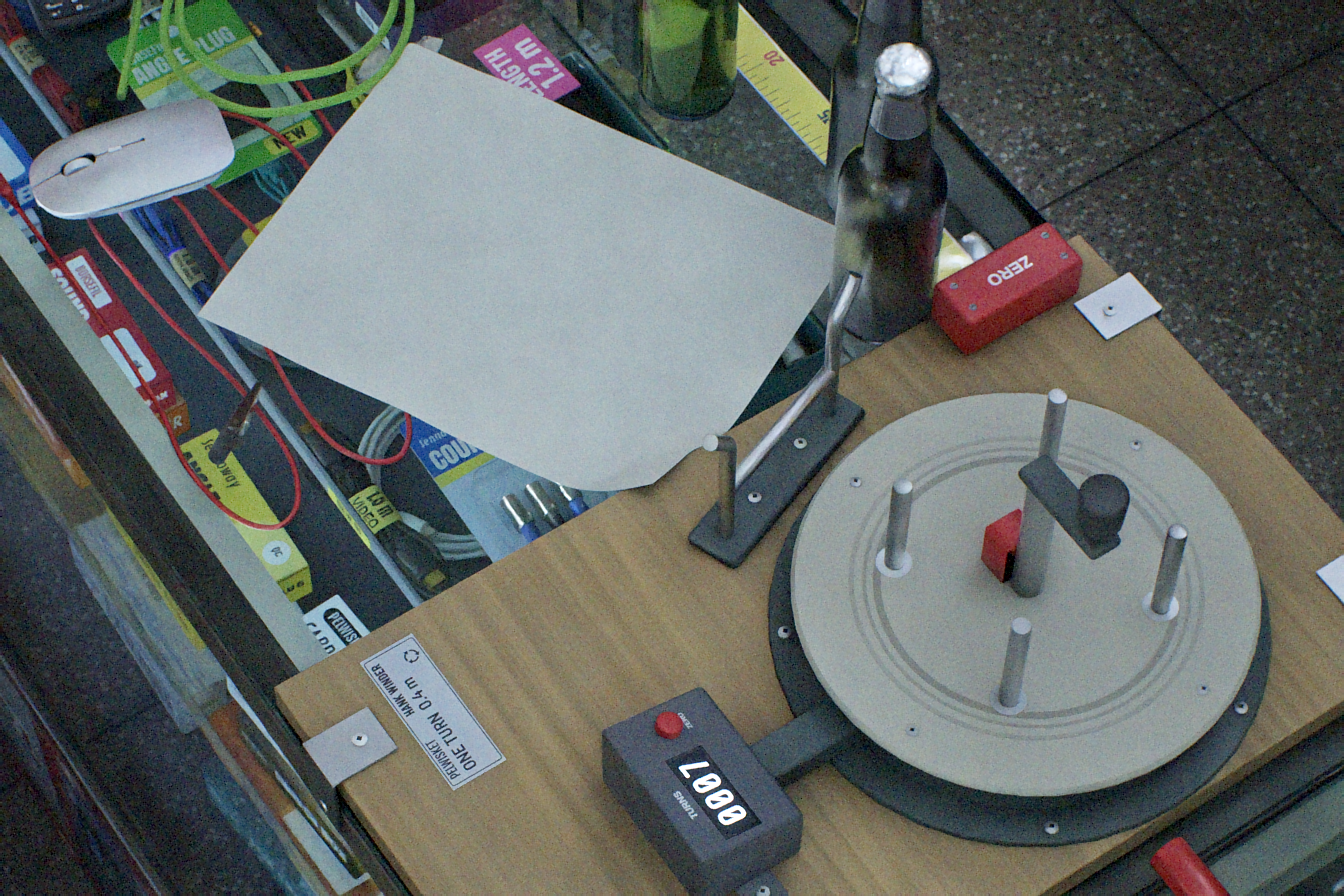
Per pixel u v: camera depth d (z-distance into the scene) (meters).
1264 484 1.773
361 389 1.830
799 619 1.694
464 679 1.720
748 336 1.846
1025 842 1.667
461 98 1.931
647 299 1.859
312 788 1.733
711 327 1.849
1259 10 3.197
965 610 1.695
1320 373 2.987
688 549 1.757
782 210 1.889
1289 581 1.743
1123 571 1.705
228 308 1.857
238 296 1.861
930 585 1.702
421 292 1.861
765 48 1.946
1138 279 3.039
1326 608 1.735
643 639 1.731
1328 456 2.943
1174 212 3.077
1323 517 1.762
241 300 1.859
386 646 1.730
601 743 1.701
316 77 1.935
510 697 1.715
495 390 1.827
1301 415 2.965
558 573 1.751
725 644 1.729
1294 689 1.712
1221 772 1.689
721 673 1.720
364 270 1.868
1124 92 3.147
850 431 1.788
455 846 1.674
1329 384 2.981
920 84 1.679
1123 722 1.662
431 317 1.852
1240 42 3.177
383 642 1.732
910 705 1.668
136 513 1.795
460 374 1.832
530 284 1.864
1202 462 1.780
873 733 1.662
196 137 1.893
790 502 1.766
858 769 1.687
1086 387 1.805
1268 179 3.095
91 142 1.892
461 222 1.886
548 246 1.878
